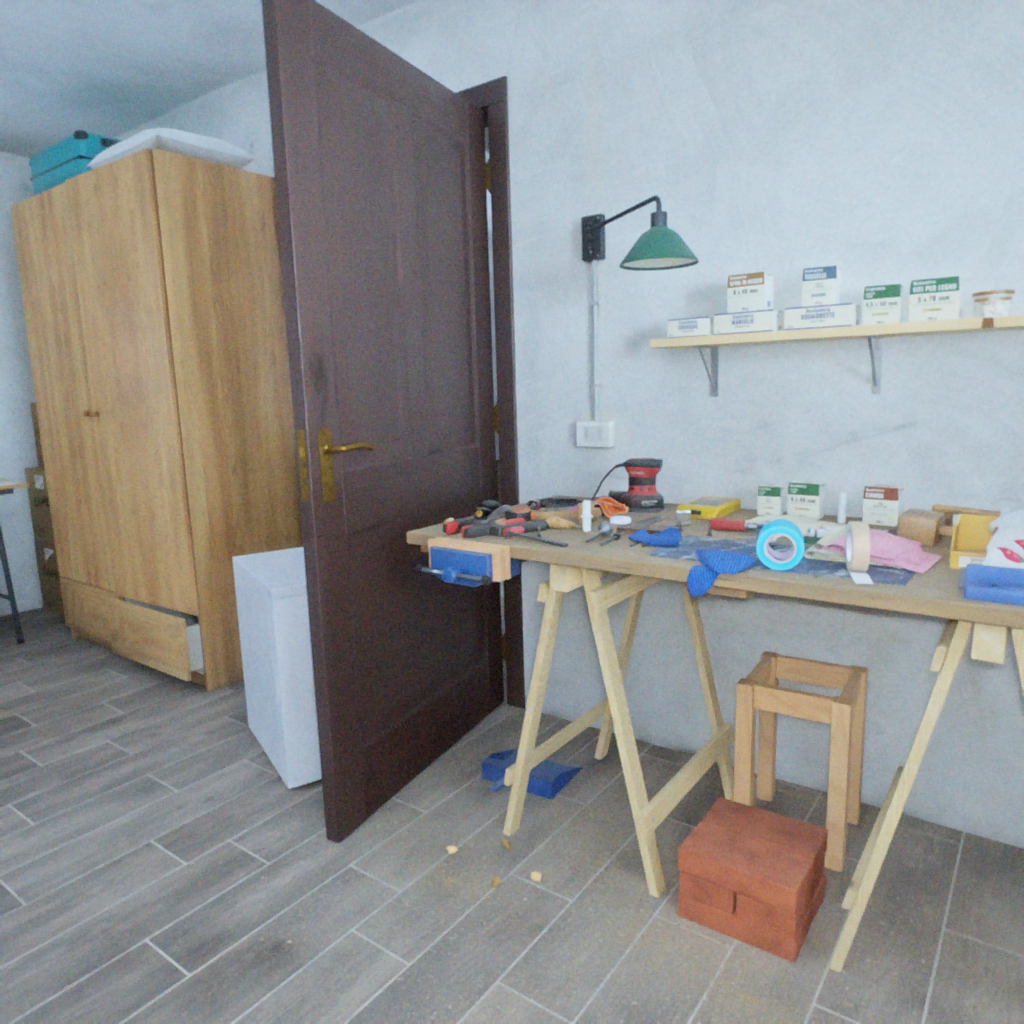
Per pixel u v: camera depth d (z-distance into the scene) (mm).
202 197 2728
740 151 1946
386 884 1743
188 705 2787
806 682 1939
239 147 3160
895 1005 1359
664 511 2045
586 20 2143
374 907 1665
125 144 2778
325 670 1813
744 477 2072
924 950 1487
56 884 1772
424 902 1676
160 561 2917
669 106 2039
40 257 3154
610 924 1590
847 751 1683
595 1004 1384
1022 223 1617
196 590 2830
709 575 1386
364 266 1877
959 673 1822
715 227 2015
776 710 1770
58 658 3336
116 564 3124
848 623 1965
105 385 2952
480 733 2492
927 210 1716
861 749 1879
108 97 3230
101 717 2703
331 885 1743
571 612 2499
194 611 2832
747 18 1883
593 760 2289
